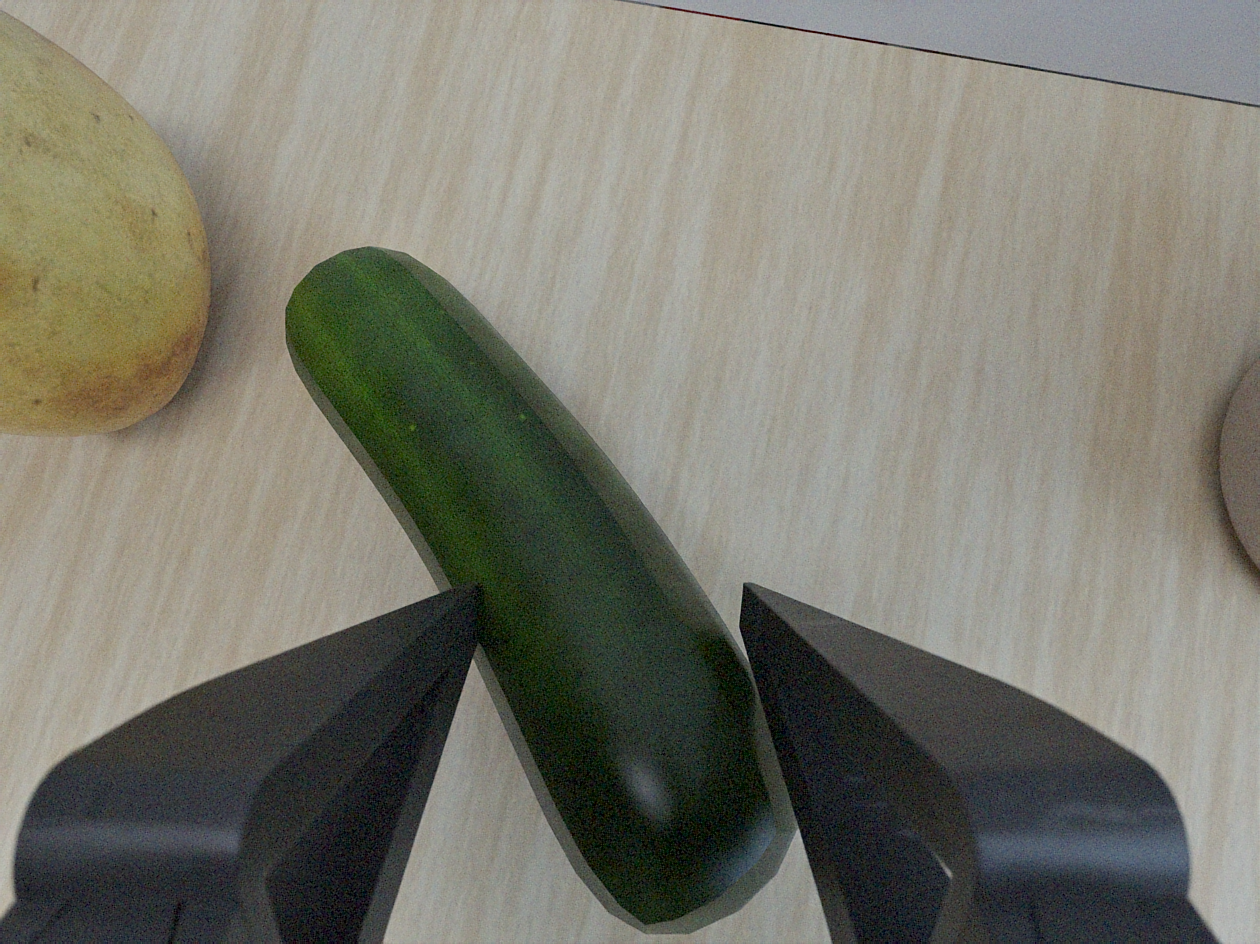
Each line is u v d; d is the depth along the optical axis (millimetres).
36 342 144
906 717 84
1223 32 178
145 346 163
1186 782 169
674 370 191
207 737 77
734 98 203
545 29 209
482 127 205
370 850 103
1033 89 199
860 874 102
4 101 136
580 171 201
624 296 195
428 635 114
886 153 198
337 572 186
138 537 190
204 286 179
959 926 71
